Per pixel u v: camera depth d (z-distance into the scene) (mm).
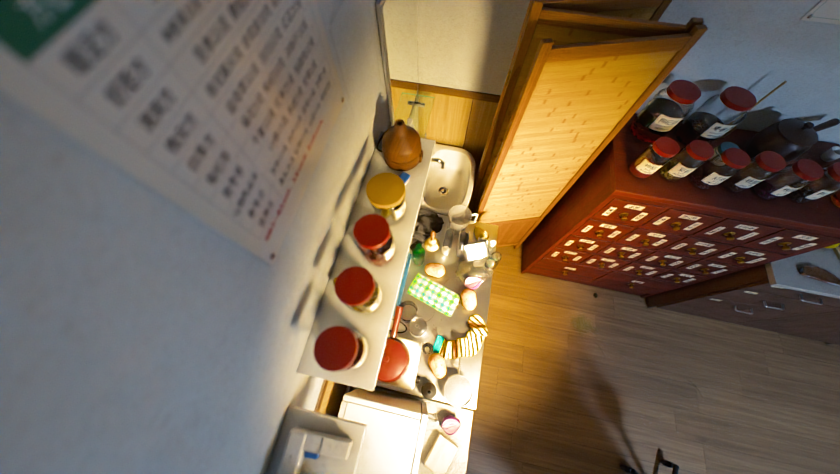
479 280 1301
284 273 549
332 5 529
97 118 223
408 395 1245
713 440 1853
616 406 1928
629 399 1944
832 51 977
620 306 2189
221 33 313
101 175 236
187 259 332
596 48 812
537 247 2011
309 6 455
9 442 213
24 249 201
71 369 242
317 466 640
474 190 1795
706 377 1997
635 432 1870
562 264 1963
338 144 672
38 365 221
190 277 341
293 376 681
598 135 1179
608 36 897
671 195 1149
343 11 573
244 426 518
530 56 1001
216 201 351
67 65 201
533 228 2012
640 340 2092
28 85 185
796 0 884
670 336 2103
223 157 349
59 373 235
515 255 2351
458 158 1783
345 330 578
